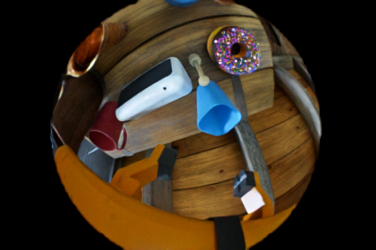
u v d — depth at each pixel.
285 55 0.475
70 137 0.102
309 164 0.212
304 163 0.245
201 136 0.600
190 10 0.111
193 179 0.479
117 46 0.150
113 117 0.225
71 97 0.104
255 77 0.223
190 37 0.161
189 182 0.477
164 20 0.127
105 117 0.210
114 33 0.085
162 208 0.364
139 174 0.057
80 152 0.961
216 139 0.552
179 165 0.551
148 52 0.176
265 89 0.246
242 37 0.118
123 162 0.743
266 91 0.251
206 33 0.154
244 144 0.325
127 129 0.331
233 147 0.487
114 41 0.105
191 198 0.427
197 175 0.483
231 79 0.231
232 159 0.457
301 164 0.257
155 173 0.070
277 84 0.551
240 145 0.430
